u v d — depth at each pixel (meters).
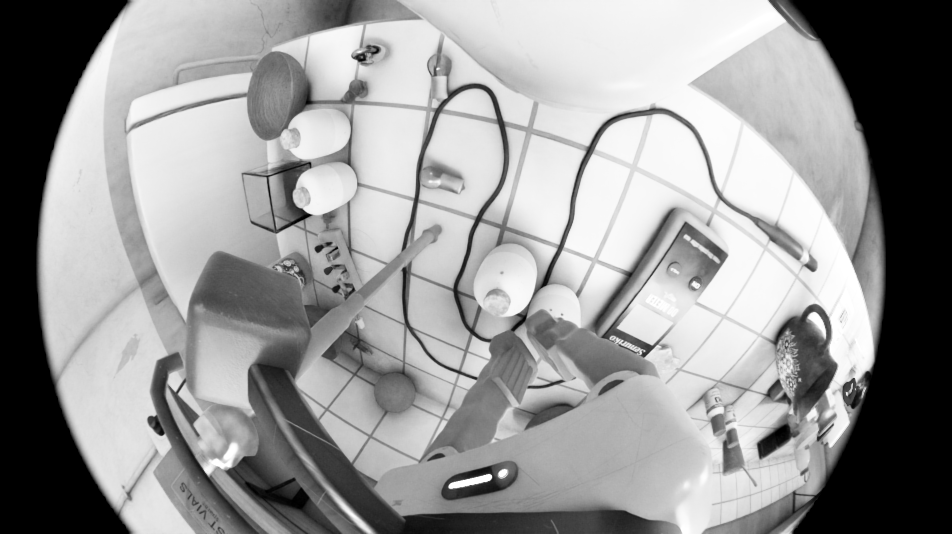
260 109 0.257
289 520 0.156
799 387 0.091
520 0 0.065
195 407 0.301
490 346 0.150
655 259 0.199
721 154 0.147
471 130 0.231
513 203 0.252
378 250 0.344
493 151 0.234
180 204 0.274
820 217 0.087
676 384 0.277
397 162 0.273
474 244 0.289
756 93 0.411
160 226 0.241
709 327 0.224
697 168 0.166
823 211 0.080
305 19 0.676
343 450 0.360
